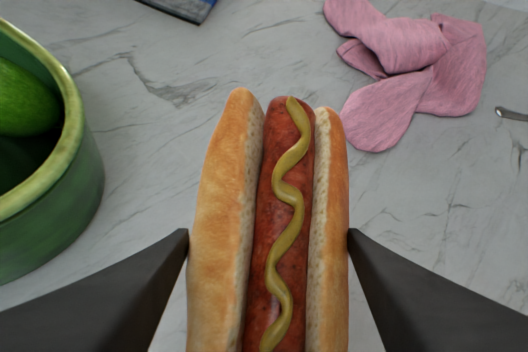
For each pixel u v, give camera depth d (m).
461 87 0.409
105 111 0.341
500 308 0.084
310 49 0.442
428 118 0.421
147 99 0.358
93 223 0.287
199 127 0.353
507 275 0.335
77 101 0.246
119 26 0.398
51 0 0.392
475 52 0.395
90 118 0.335
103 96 0.349
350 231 0.138
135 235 0.289
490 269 0.335
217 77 0.390
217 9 0.445
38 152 0.300
